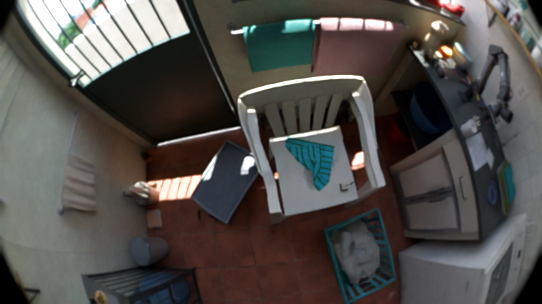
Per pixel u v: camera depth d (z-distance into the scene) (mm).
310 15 681
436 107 1044
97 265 594
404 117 1064
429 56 722
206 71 920
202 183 1199
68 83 556
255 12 639
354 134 1490
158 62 766
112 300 390
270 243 1215
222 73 945
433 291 523
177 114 1223
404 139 1223
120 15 1385
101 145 966
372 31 663
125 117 1082
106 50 1735
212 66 893
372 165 695
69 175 571
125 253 910
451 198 633
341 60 837
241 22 674
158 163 1524
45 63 347
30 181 281
